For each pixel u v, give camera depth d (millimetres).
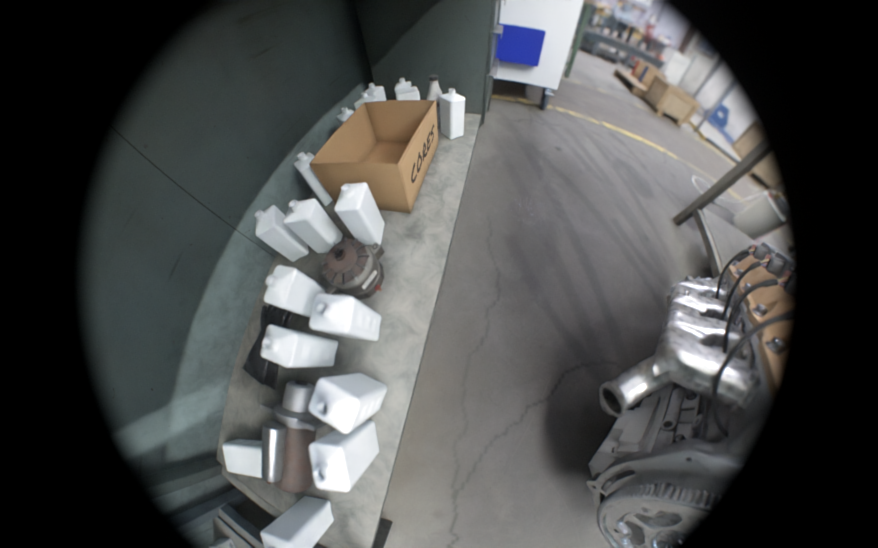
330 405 281
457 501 470
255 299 617
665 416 315
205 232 394
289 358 332
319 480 228
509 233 813
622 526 189
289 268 405
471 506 460
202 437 367
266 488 350
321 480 230
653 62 1885
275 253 679
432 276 570
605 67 2042
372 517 336
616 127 1164
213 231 418
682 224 794
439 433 566
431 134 660
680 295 335
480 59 627
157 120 179
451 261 782
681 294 337
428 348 670
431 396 612
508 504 451
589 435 511
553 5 561
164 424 255
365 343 512
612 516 211
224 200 429
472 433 559
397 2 441
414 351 499
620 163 982
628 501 186
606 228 802
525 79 1060
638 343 605
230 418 429
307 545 212
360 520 331
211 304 443
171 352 314
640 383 261
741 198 892
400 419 438
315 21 415
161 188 246
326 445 275
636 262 730
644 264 723
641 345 600
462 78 728
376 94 739
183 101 214
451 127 741
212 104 286
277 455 284
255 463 327
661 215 822
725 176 432
